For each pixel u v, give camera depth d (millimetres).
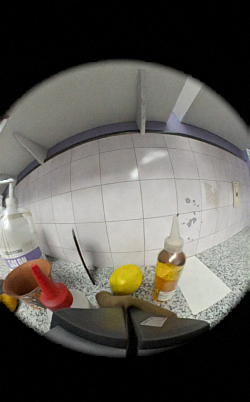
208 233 190
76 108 101
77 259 248
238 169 130
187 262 182
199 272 124
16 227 117
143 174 198
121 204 211
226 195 165
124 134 189
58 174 222
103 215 219
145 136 183
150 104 108
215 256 142
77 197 222
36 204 247
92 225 225
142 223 211
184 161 179
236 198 148
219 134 121
